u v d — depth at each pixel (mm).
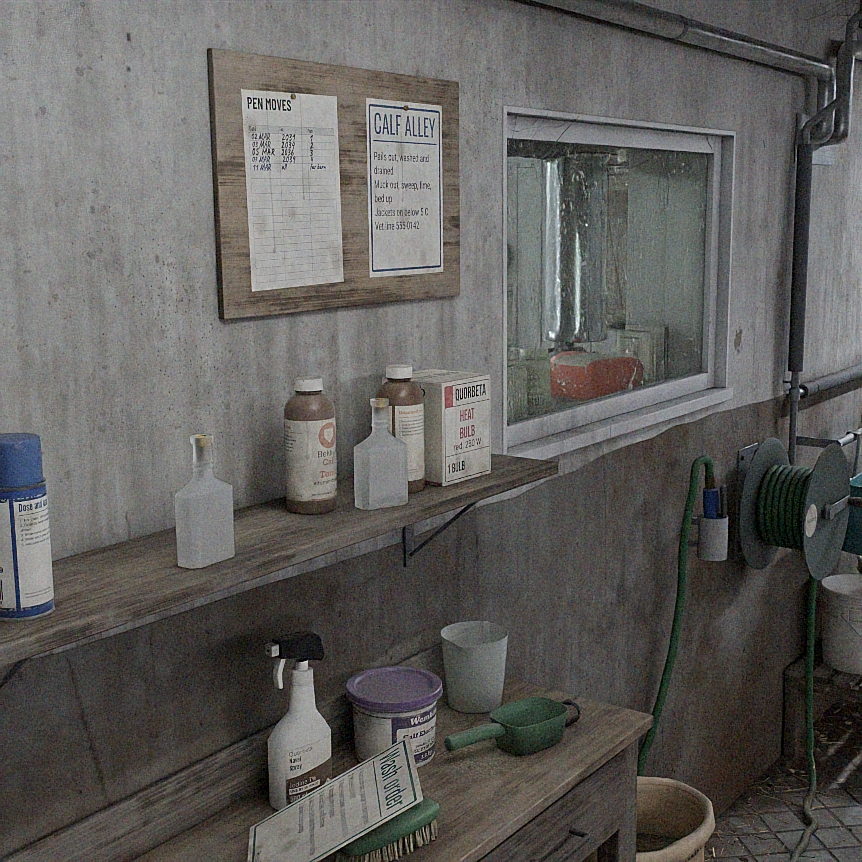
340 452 2027
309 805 1758
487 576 2429
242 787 1877
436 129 2137
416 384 1927
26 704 1567
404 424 1900
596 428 2721
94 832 1649
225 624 1844
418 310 2165
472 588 2388
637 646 3018
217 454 1799
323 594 2023
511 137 2408
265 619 1915
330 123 1913
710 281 3247
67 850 1616
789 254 3610
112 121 1592
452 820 1810
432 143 2131
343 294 1977
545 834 1900
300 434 1773
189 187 1708
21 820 1578
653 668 3106
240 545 1636
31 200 1505
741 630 3578
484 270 2321
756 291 3431
